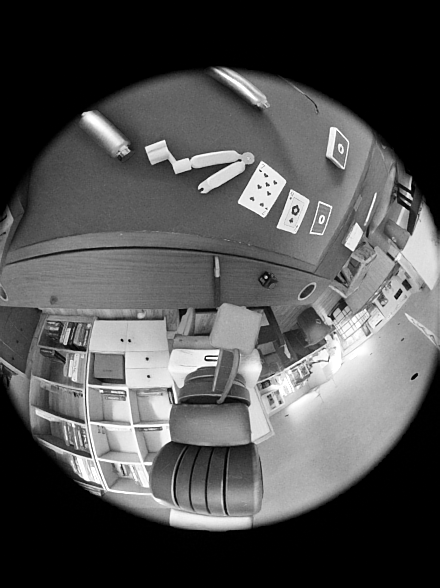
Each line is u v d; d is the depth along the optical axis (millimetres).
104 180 98
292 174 156
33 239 73
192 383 101
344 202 203
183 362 126
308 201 201
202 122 77
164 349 1247
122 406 920
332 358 4808
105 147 53
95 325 1102
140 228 177
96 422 525
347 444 425
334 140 70
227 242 244
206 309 522
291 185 173
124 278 230
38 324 668
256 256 286
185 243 223
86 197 100
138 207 151
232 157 123
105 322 1179
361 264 551
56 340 845
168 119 62
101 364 924
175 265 249
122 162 91
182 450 55
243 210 202
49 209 69
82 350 963
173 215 180
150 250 211
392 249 2085
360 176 129
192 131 87
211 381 102
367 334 4652
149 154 87
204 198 173
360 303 948
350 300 1070
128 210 148
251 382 129
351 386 1840
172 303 322
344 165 111
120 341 1123
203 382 98
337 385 2611
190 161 117
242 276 321
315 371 4508
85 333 1009
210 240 232
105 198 118
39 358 522
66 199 81
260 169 147
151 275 248
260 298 411
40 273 121
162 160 106
